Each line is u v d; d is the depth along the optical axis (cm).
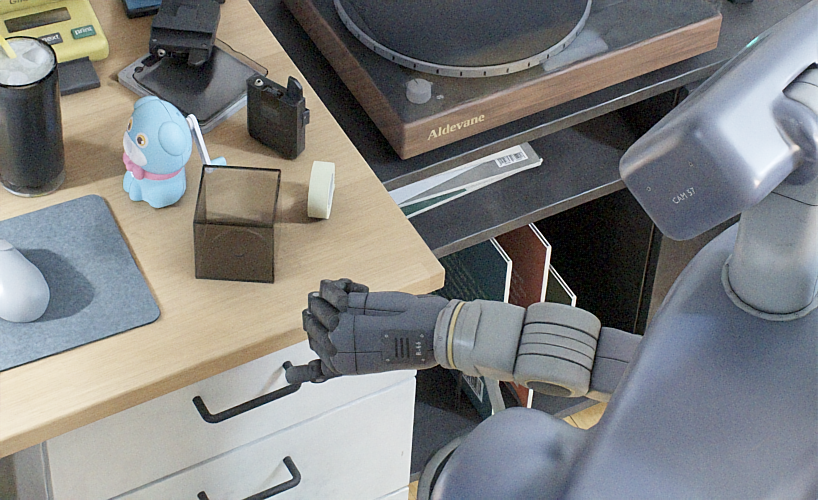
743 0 240.8
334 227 201.7
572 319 172.5
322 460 212.9
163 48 214.6
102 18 222.6
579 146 244.8
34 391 185.6
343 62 224.1
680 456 127.6
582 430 133.7
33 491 202.7
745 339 134.7
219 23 222.8
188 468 202.6
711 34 230.4
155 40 214.8
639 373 132.4
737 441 128.7
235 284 195.8
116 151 208.1
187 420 197.0
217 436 201.0
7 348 188.7
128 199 203.3
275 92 204.0
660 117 240.2
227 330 191.7
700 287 137.9
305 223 201.9
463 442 131.9
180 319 192.4
